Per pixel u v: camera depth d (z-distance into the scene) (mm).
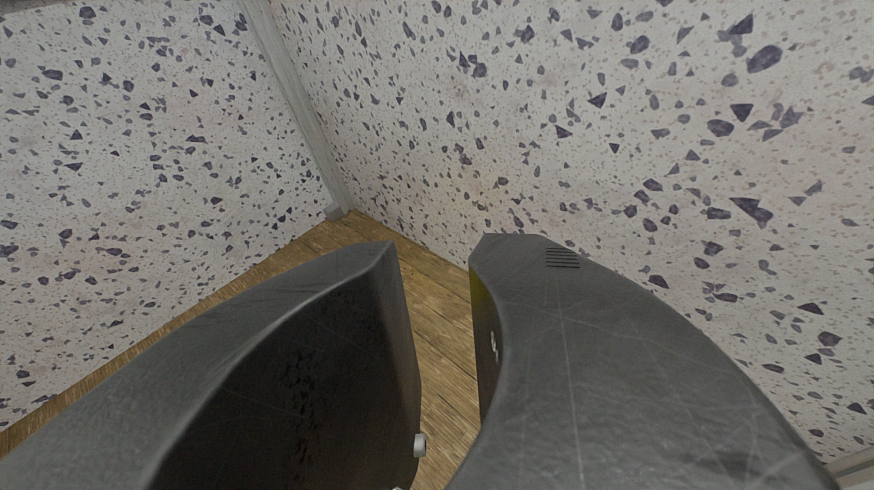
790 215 274
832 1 198
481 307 59
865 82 208
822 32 208
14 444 607
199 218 734
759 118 252
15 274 566
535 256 65
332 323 58
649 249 385
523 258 64
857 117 219
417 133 558
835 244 266
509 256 66
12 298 574
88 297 648
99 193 602
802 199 263
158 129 627
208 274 794
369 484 74
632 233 388
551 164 408
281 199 853
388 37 471
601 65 305
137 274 691
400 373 85
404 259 793
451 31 393
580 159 377
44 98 516
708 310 379
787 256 293
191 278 770
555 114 365
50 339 631
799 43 217
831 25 204
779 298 319
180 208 701
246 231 820
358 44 525
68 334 648
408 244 830
